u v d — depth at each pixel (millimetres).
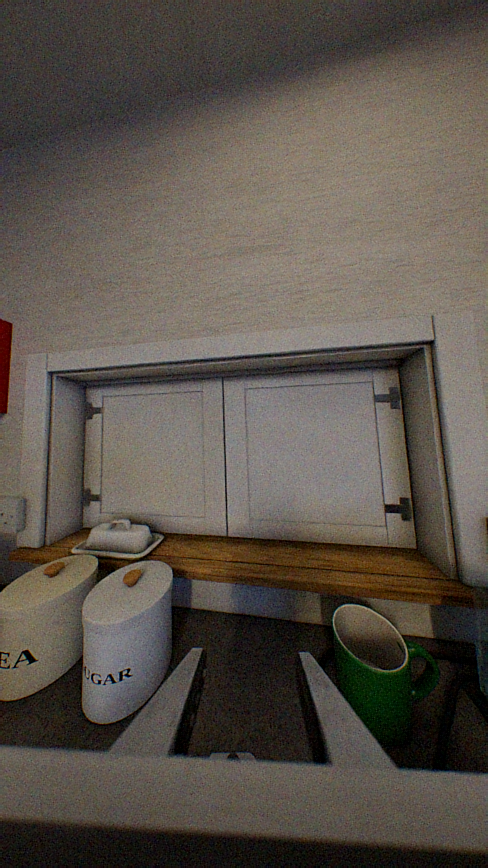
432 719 216
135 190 453
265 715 221
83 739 207
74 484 477
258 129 414
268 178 402
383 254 355
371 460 399
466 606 273
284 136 403
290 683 249
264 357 375
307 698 66
